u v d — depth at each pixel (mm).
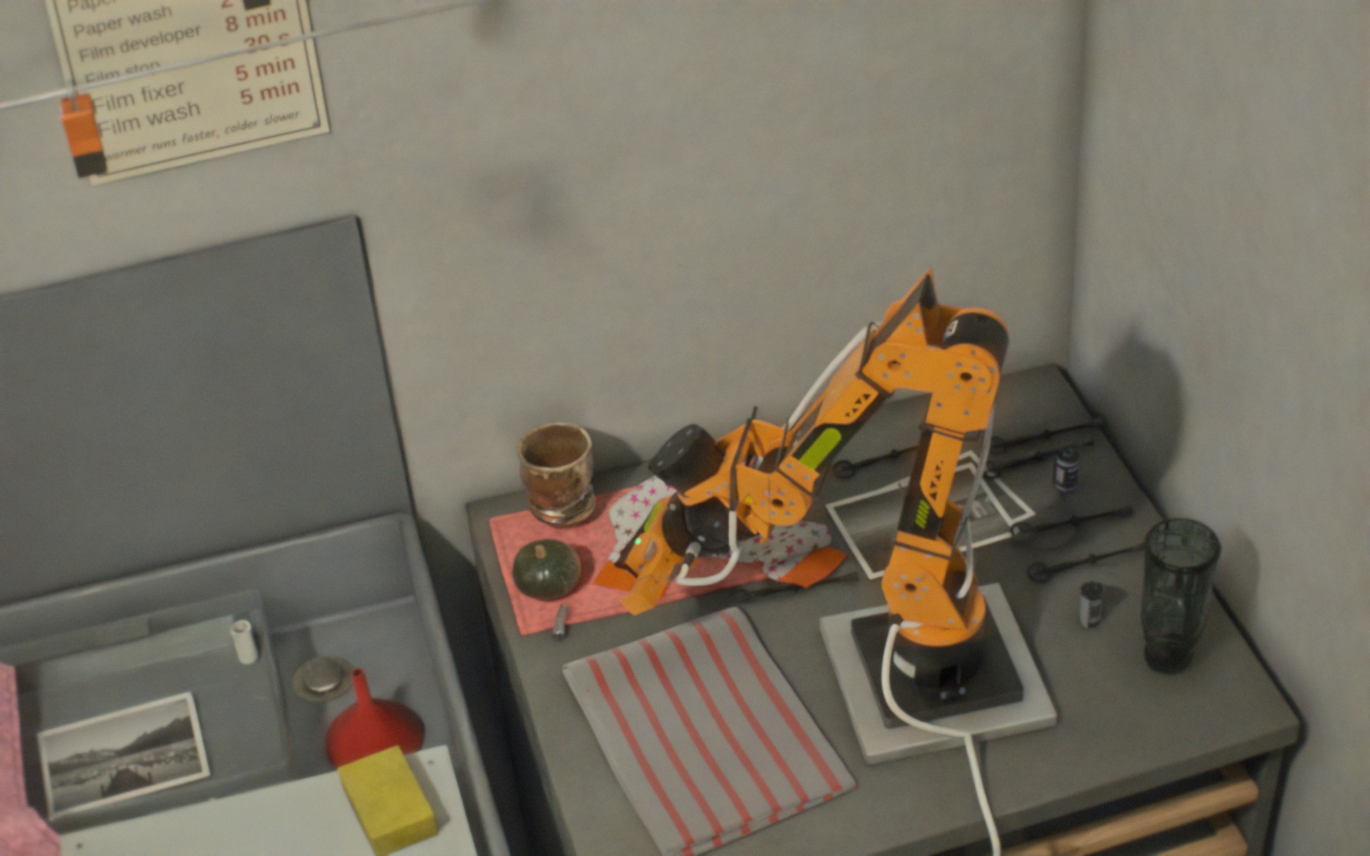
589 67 2029
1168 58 1984
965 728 1977
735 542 1954
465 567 2371
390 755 1967
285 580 2273
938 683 1995
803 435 1891
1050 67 2185
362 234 2069
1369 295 1701
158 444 2135
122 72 1880
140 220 1984
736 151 2138
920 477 1855
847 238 2246
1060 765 1953
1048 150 2251
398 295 2125
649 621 2146
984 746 1980
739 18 2044
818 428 1852
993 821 1914
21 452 2090
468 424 2250
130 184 1958
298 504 2235
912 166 2213
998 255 2320
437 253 2108
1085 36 2172
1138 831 2030
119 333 2042
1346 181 1696
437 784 1977
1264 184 1847
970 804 1924
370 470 2236
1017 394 2395
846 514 2249
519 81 2016
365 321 2120
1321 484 1867
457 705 2041
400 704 2188
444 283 2132
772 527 1977
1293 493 1929
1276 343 1897
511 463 2299
